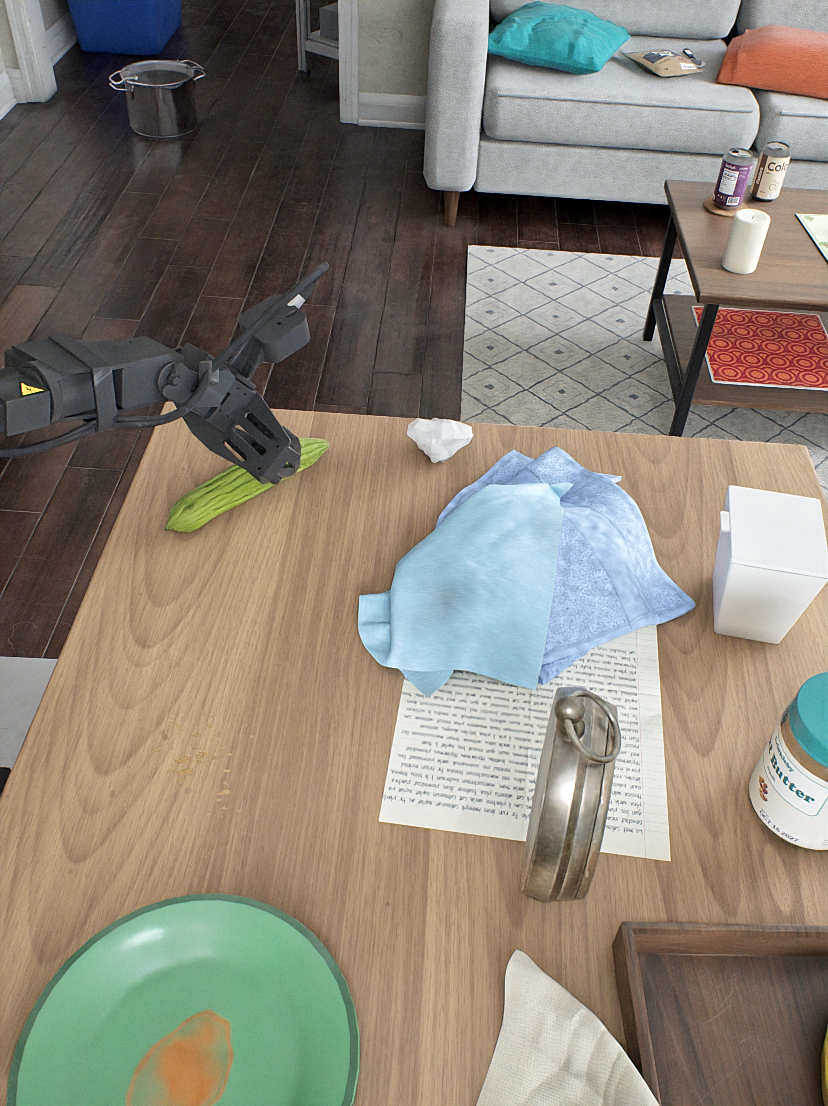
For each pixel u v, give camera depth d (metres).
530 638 0.802
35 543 1.964
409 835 0.696
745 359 2.285
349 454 1.005
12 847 0.675
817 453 2.289
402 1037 0.597
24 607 1.840
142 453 2.184
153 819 0.696
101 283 2.710
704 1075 0.585
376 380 2.432
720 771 0.747
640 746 0.760
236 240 2.927
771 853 0.699
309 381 2.416
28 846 0.677
